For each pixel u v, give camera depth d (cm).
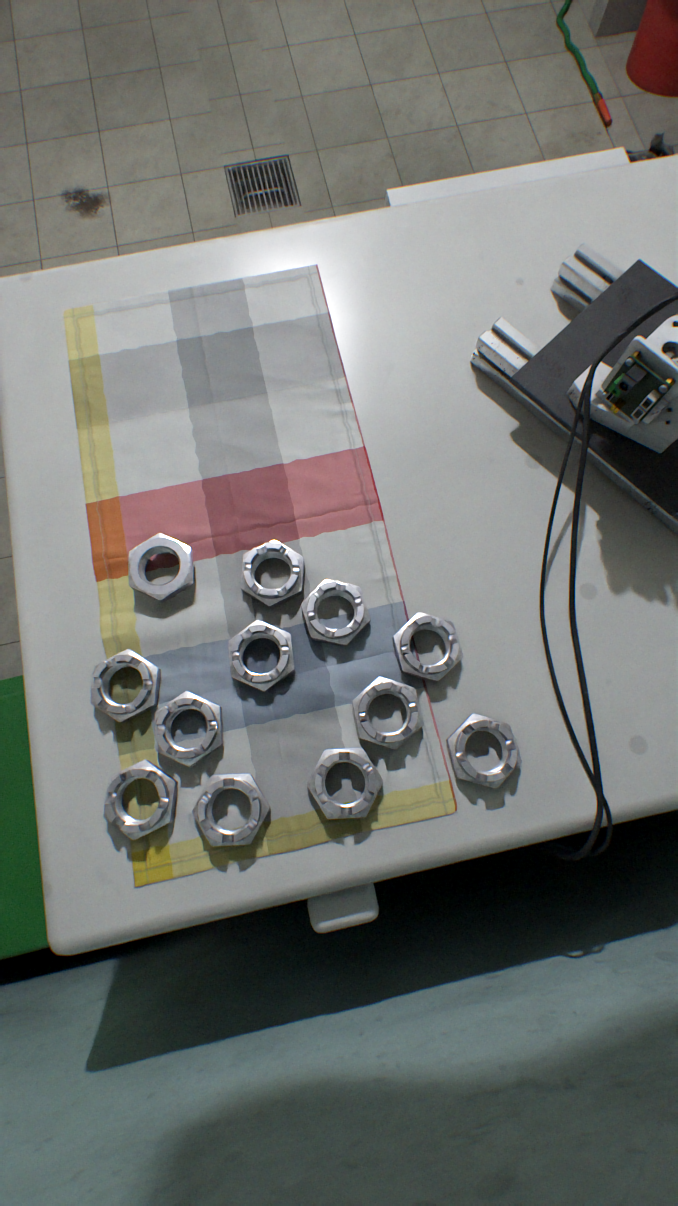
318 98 171.2
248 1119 35.1
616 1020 36.6
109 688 44.3
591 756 43.0
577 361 47.0
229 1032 48.3
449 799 42.2
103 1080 44.8
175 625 44.7
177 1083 41.6
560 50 175.6
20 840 81.4
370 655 44.8
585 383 43.1
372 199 162.1
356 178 163.9
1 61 175.2
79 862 41.3
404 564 46.7
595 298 50.1
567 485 48.3
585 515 47.7
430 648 45.0
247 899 40.8
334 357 51.3
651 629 45.3
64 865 41.3
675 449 45.1
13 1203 32.2
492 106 170.3
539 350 47.9
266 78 173.2
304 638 45.1
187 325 52.1
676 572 46.4
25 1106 43.4
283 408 50.0
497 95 171.3
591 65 174.1
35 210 161.5
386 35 177.3
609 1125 27.7
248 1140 33.0
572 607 45.0
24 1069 50.4
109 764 43.0
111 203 162.1
